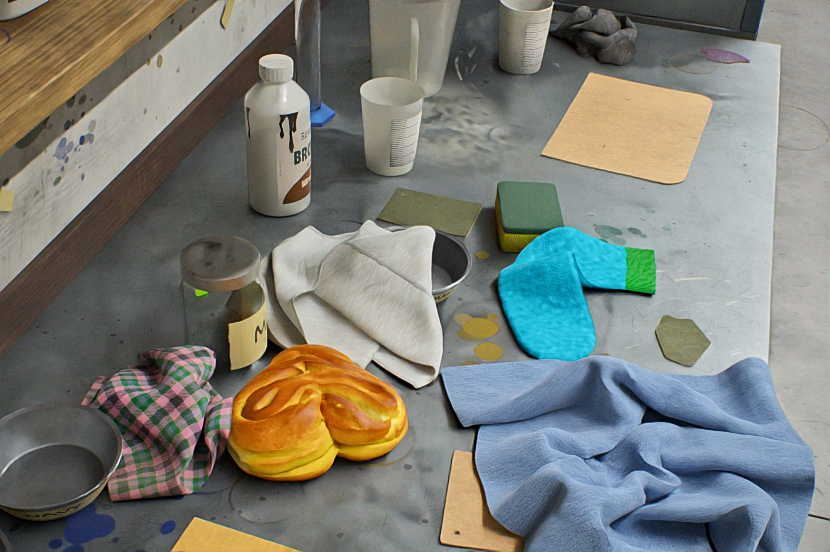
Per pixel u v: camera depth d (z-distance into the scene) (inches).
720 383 39.70
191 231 46.49
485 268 45.34
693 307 43.87
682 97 58.67
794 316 100.53
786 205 116.09
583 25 62.06
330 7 66.35
